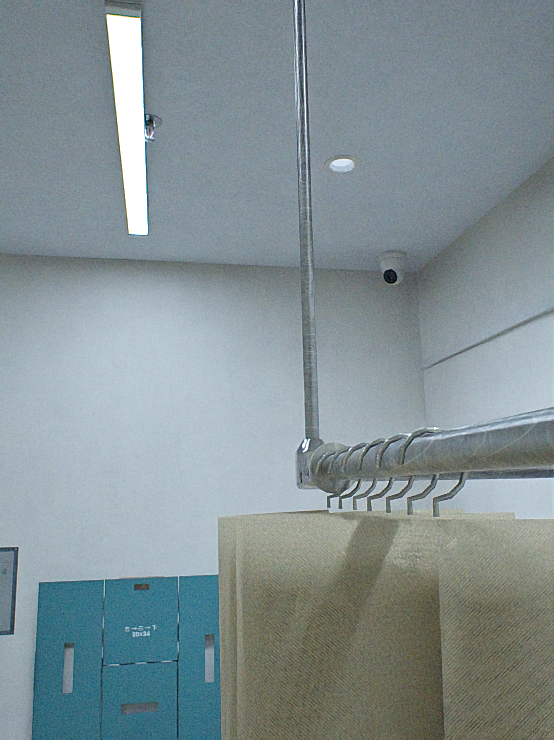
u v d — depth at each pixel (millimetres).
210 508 2638
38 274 2685
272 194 2191
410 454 390
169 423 2671
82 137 1818
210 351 2761
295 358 2827
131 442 2628
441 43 1463
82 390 2630
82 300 2699
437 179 2109
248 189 2151
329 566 410
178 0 1320
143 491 2601
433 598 409
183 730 2431
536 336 2053
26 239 2532
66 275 2706
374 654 403
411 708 399
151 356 2710
